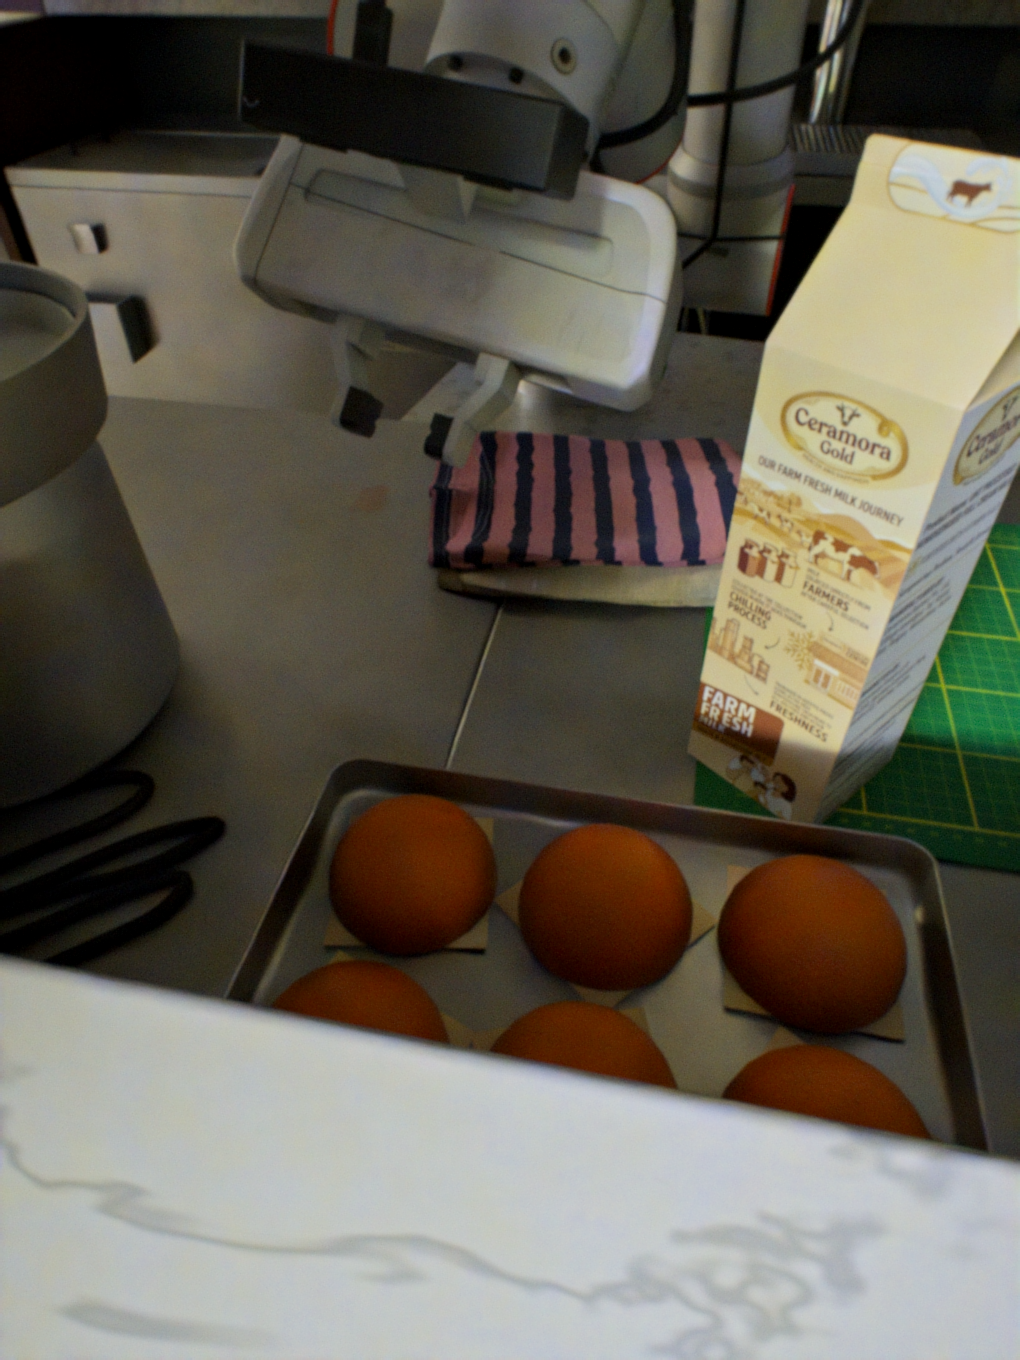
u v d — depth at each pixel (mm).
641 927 336
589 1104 103
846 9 1433
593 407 943
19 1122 102
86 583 383
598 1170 98
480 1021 337
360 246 371
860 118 1712
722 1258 91
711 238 794
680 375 1002
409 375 1755
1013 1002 343
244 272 386
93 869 393
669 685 480
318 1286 90
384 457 674
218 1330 87
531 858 393
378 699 474
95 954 362
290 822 412
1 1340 87
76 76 1827
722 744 415
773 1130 101
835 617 330
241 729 458
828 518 312
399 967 354
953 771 429
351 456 676
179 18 1902
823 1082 284
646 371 342
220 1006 113
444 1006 342
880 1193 96
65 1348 86
